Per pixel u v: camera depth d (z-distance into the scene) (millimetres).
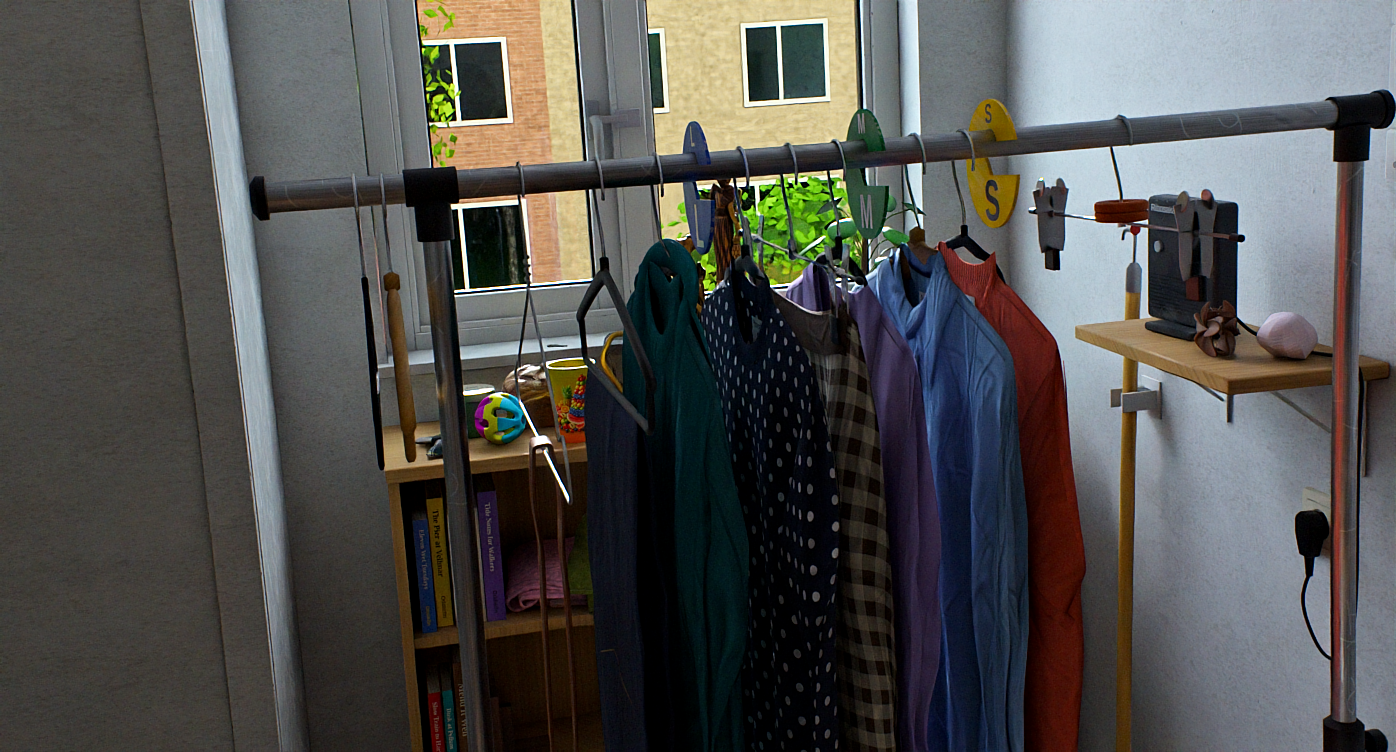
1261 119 1452
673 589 1418
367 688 2814
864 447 1239
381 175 1288
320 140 2628
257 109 2598
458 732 2572
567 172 1321
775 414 1288
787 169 1365
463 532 1357
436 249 1309
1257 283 2136
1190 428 2348
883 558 1245
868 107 2938
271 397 2611
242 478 2135
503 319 2851
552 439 2551
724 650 1222
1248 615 2249
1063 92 2652
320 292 2672
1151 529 2501
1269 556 2179
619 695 1429
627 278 2887
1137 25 2389
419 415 2746
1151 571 2516
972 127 1446
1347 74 1911
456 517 1354
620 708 1432
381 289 2792
